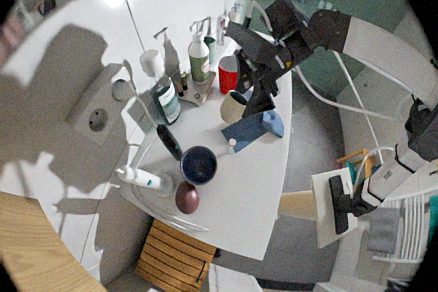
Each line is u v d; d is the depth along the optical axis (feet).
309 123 4.692
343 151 4.240
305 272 2.614
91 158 0.675
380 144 2.429
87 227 0.686
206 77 1.418
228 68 1.332
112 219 1.000
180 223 0.957
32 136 0.271
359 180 3.073
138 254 1.775
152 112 1.235
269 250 3.008
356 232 2.390
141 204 0.982
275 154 1.200
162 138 0.722
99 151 0.734
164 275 1.396
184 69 1.528
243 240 0.913
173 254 1.539
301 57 0.599
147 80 0.993
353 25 0.257
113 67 0.563
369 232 1.794
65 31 0.265
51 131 0.370
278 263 2.832
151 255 1.522
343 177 1.134
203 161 1.127
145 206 0.983
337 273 2.225
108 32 0.481
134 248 1.586
